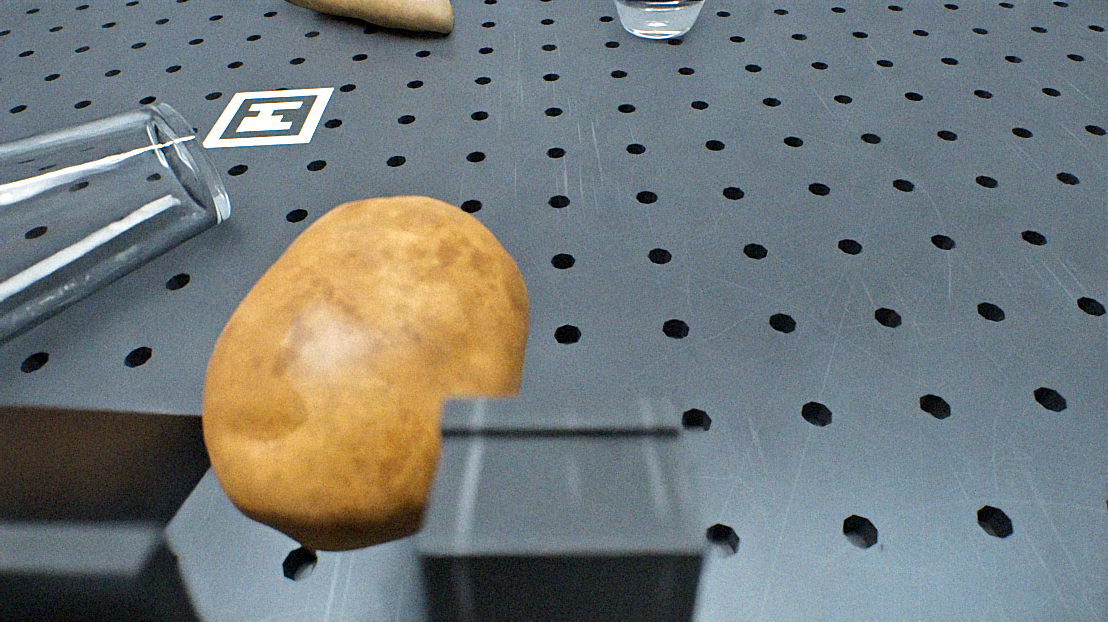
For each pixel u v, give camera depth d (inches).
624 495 2.25
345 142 15.91
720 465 9.44
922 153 14.89
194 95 17.93
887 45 18.87
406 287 5.70
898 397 10.17
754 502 9.02
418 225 6.42
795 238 12.91
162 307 12.06
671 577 2.10
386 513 5.15
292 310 5.36
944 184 14.04
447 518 2.14
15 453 3.70
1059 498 8.89
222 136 16.30
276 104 17.37
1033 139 15.21
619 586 2.12
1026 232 12.95
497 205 13.94
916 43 18.93
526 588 2.11
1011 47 18.64
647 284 12.11
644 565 2.07
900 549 8.48
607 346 11.08
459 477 2.32
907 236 12.86
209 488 9.39
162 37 20.86
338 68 18.78
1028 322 11.18
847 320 11.34
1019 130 15.62
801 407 10.10
